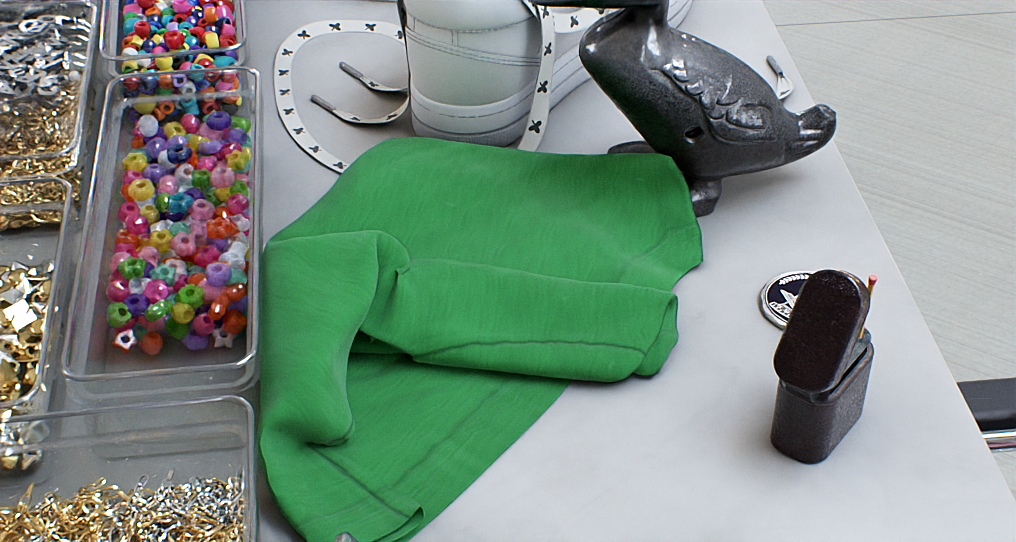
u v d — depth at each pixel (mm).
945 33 2399
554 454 607
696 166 718
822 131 734
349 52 860
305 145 782
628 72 685
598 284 661
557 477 597
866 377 605
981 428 729
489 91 753
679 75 688
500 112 764
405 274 648
